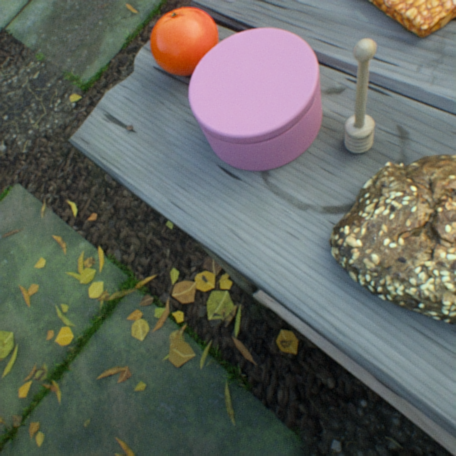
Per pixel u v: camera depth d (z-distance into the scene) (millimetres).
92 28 1773
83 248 1372
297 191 350
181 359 1139
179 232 1292
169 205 383
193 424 1074
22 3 1980
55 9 1893
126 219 1368
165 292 1231
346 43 393
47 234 1437
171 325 1186
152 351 1174
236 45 354
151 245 1304
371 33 388
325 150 358
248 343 1108
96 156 432
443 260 264
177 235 1290
